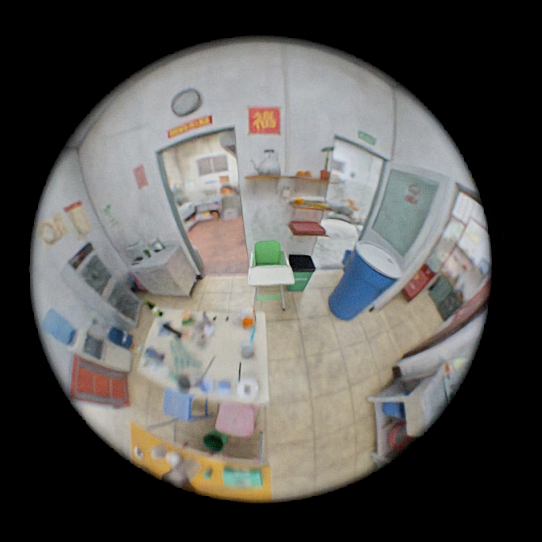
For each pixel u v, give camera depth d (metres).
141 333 1.221
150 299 1.713
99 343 0.504
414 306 1.217
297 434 0.479
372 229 1.241
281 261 1.351
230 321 0.798
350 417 0.477
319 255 2.491
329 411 0.611
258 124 0.631
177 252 1.465
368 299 0.981
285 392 0.856
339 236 3.191
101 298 0.703
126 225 1.160
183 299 1.749
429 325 0.799
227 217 4.358
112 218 1.001
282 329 1.397
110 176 0.574
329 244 2.836
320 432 0.445
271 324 1.455
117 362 0.605
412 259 0.643
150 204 1.052
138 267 1.211
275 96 0.403
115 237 1.247
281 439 0.454
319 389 0.826
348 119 0.450
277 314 1.556
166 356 0.568
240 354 0.632
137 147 0.509
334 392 0.761
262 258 1.439
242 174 0.984
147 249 1.278
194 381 0.411
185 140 0.672
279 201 1.192
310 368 1.017
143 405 0.476
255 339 0.703
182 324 0.735
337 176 3.316
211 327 0.754
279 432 0.521
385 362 0.805
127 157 0.533
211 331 0.723
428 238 0.466
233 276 2.113
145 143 0.520
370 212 1.251
